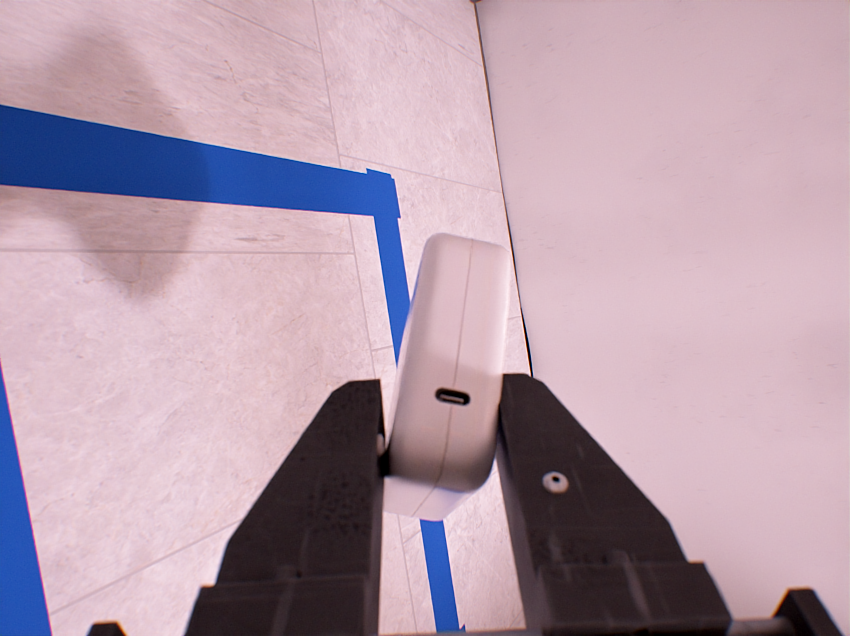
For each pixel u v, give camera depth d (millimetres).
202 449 347
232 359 374
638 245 708
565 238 757
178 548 327
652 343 717
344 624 108
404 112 593
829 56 590
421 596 519
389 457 162
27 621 262
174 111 359
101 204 313
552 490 140
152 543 315
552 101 744
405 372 169
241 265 389
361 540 130
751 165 637
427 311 175
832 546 638
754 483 674
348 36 526
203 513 343
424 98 633
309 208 453
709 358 683
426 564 531
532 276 784
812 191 611
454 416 161
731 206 652
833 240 604
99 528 293
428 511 204
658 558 125
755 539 677
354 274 492
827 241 606
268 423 393
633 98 692
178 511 330
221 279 374
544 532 131
